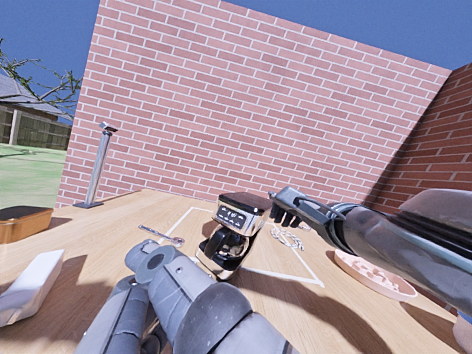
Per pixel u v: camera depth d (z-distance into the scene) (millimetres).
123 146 853
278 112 839
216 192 914
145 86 800
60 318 171
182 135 850
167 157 870
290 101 830
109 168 873
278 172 901
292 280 334
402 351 226
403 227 63
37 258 190
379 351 218
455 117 732
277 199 84
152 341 60
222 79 803
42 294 170
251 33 767
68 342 153
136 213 493
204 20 752
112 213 455
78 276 226
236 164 886
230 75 800
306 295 297
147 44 765
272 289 292
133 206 547
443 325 302
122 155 862
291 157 887
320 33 775
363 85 824
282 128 856
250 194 432
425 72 820
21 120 4466
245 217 271
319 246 576
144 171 881
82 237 316
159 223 460
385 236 64
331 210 75
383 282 408
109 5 732
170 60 781
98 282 224
